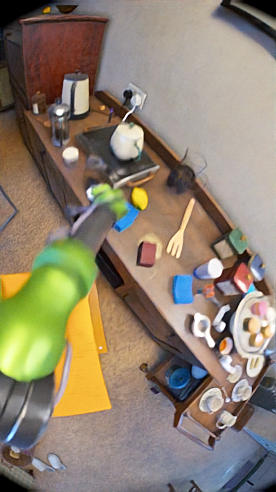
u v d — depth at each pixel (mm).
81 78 484
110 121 735
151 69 482
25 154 1414
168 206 676
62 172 569
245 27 164
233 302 650
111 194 289
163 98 557
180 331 543
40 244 1258
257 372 779
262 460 1071
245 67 272
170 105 561
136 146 532
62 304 113
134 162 632
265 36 154
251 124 394
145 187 667
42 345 82
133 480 752
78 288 130
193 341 546
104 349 1182
